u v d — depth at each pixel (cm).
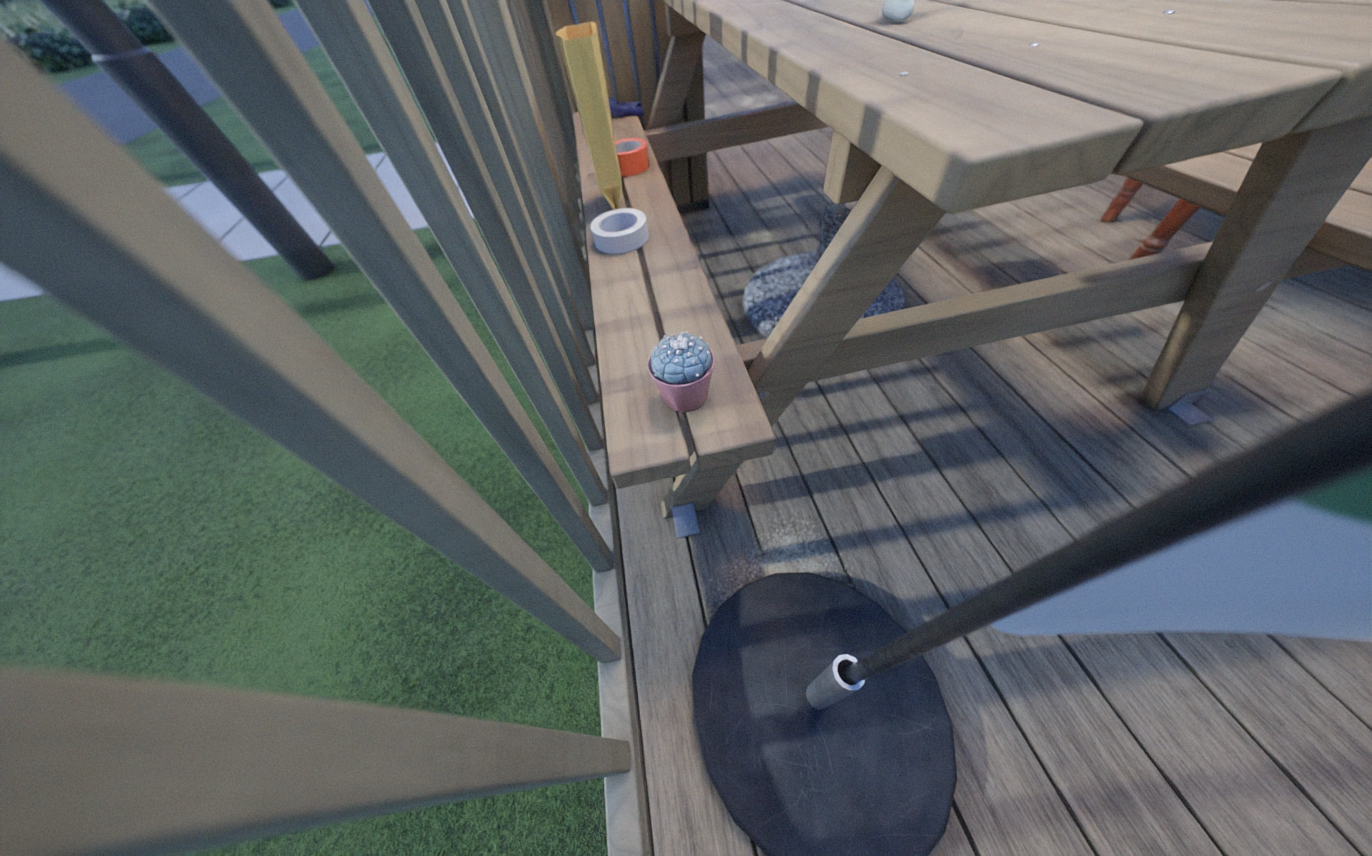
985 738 64.9
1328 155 52.6
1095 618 22.4
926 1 60.7
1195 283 71.2
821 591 76.7
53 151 11.5
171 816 10.9
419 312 30.4
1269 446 12.1
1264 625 20.6
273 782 13.3
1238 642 69.5
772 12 69.7
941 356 114.3
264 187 161.0
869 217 47.1
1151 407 97.4
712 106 271.7
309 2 27.4
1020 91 35.8
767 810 59.6
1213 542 15.8
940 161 31.9
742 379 57.8
